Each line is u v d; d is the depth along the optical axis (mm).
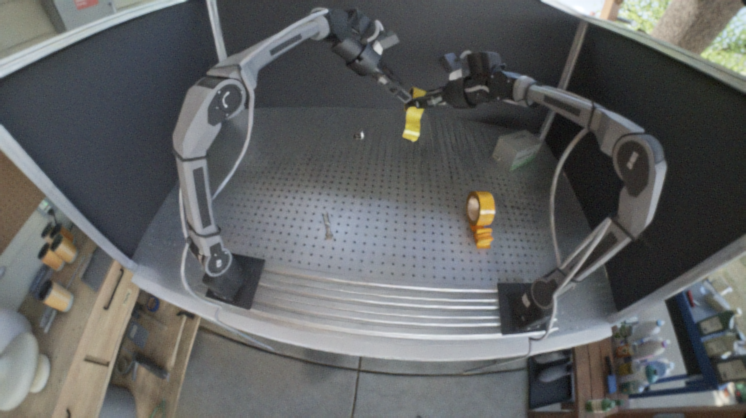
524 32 657
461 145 903
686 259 238
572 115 250
